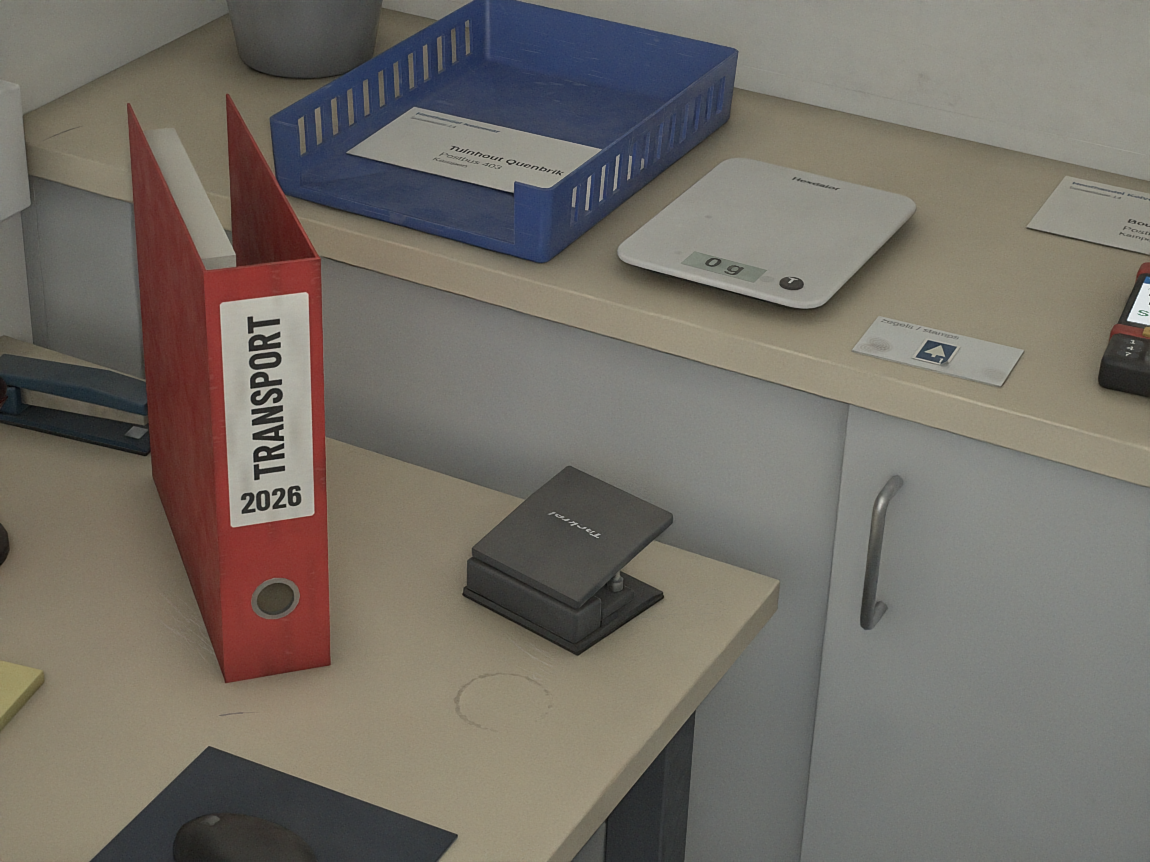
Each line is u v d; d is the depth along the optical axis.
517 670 1.630
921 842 1.809
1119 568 1.615
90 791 1.501
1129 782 1.690
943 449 1.641
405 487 1.836
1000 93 1.967
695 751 1.905
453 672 1.626
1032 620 1.668
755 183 1.858
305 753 1.542
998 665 1.700
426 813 1.493
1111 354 1.608
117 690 1.595
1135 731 1.668
